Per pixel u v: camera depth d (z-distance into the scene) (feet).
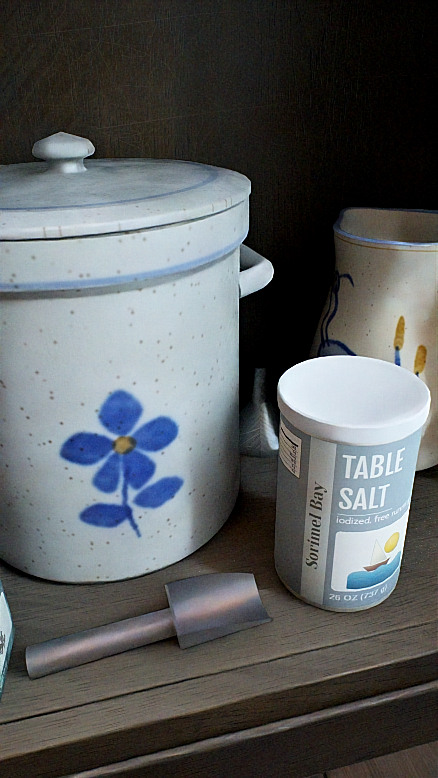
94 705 1.039
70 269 0.899
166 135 1.600
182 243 0.966
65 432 1.064
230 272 1.150
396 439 1.009
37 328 0.961
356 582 1.154
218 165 1.670
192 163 1.320
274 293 1.902
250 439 1.693
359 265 1.394
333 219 1.830
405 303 1.371
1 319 0.958
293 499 1.129
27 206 0.927
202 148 1.638
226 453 1.322
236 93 1.592
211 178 1.128
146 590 1.267
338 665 1.096
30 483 1.135
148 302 0.994
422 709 1.160
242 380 2.029
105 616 1.209
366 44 1.613
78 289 0.920
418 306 1.368
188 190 1.024
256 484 1.582
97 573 1.244
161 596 1.251
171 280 0.999
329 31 1.575
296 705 1.089
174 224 0.948
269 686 1.062
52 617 1.210
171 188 1.037
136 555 1.242
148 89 1.537
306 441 1.042
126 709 1.031
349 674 1.084
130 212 0.912
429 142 1.787
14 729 1.004
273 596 1.244
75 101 1.510
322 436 1.005
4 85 1.457
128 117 1.557
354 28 1.586
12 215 0.890
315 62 1.603
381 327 1.404
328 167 1.749
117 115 1.548
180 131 1.604
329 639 1.146
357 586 1.160
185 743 1.062
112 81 1.509
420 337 1.388
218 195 1.024
